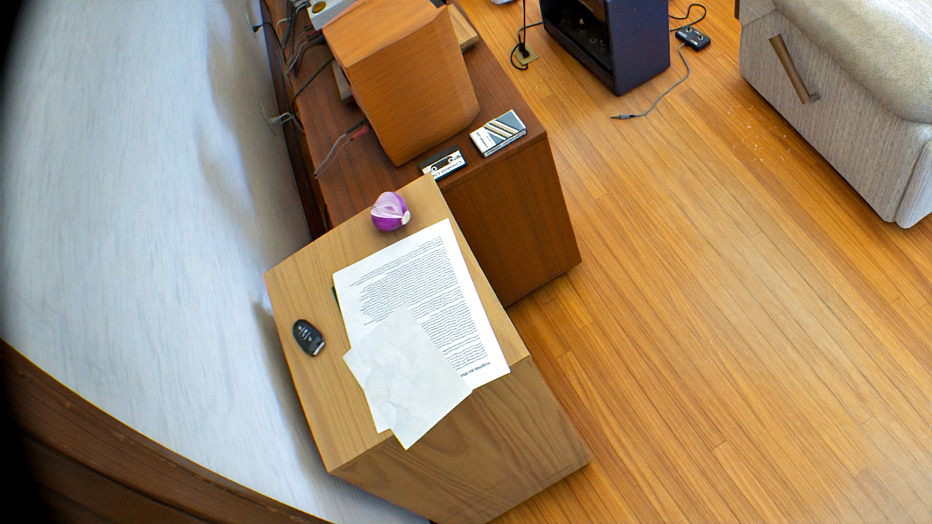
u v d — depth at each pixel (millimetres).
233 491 601
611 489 1641
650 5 2092
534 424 1246
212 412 685
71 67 548
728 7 2606
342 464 903
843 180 2169
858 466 1687
